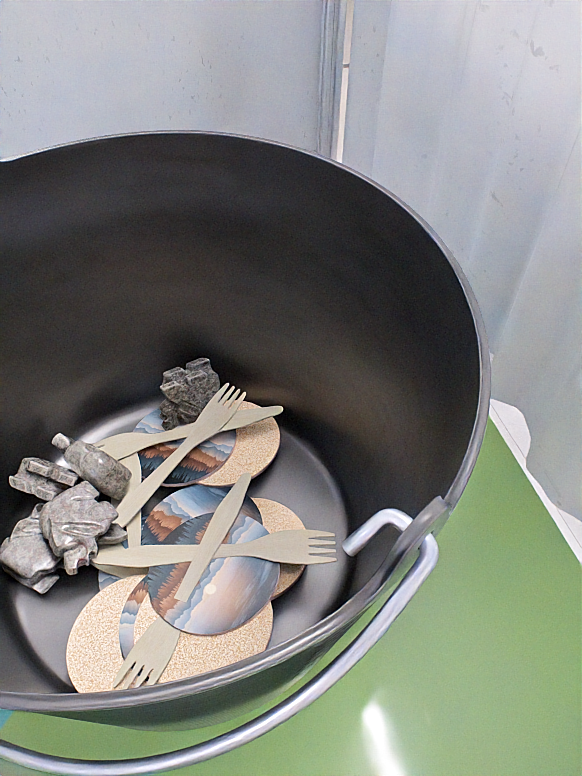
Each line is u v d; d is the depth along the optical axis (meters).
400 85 0.606
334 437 0.486
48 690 0.367
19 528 0.442
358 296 0.405
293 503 0.487
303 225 0.412
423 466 0.333
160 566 0.419
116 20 0.614
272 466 0.508
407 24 0.565
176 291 0.476
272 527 0.454
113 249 0.446
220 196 0.425
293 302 0.452
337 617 0.215
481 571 0.459
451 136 0.523
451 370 0.323
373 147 0.733
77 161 0.404
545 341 0.488
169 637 0.388
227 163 0.410
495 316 0.564
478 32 0.457
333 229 0.399
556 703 0.404
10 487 0.470
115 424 0.530
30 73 0.639
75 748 0.386
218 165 0.412
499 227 0.505
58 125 0.683
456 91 0.531
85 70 0.646
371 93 0.688
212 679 0.202
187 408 0.503
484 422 0.266
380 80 0.673
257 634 0.385
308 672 0.415
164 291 0.476
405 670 0.416
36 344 0.457
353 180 0.370
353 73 0.683
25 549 0.430
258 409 0.499
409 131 0.632
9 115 0.674
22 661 0.391
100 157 0.407
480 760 0.384
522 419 1.418
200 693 0.214
